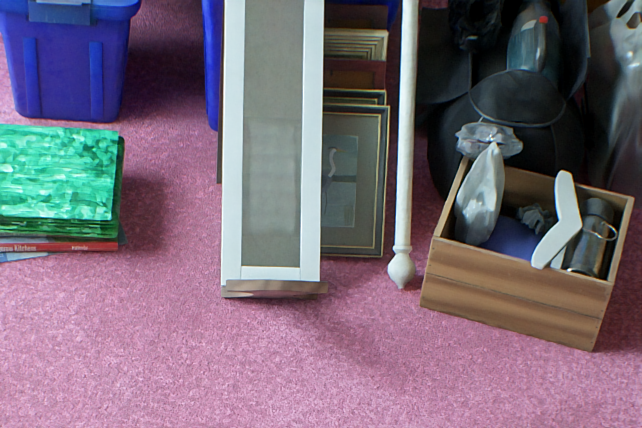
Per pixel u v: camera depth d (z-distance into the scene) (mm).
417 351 2665
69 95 2986
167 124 3062
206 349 2626
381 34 2777
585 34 2796
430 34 3021
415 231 2889
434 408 2573
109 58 2913
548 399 2605
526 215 2747
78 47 2893
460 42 2914
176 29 3298
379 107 2764
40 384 2543
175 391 2553
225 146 2694
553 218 2820
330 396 2572
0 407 2499
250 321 2683
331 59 2766
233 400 2550
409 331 2698
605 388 2636
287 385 2582
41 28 2855
